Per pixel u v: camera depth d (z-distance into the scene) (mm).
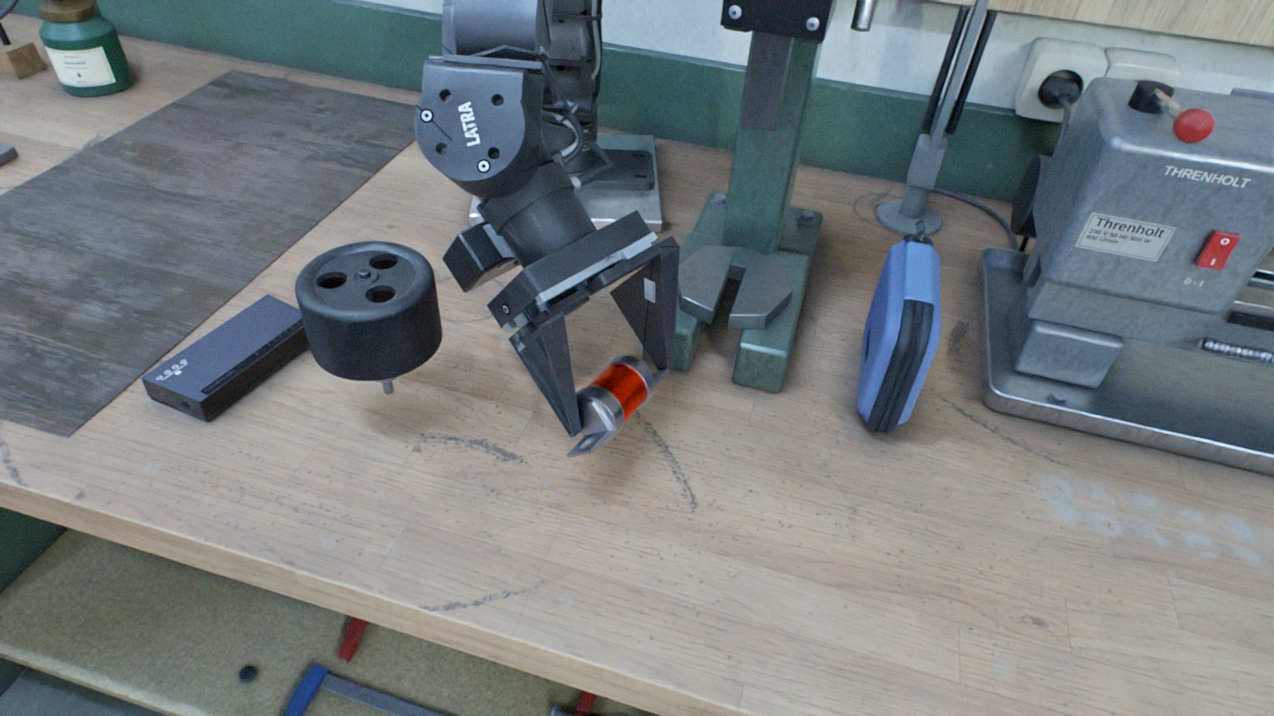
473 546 533
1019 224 722
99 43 963
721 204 822
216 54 1108
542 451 599
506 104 432
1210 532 577
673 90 951
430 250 787
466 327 702
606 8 931
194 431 595
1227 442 641
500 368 665
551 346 487
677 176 925
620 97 976
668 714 489
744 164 683
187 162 884
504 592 509
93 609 1176
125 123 945
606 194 859
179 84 1031
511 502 562
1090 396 673
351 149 928
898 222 863
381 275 541
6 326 669
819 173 949
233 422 604
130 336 668
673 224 847
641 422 627
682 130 979
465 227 821
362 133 959
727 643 491
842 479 595
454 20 495
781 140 660
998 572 541
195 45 1110
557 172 513
